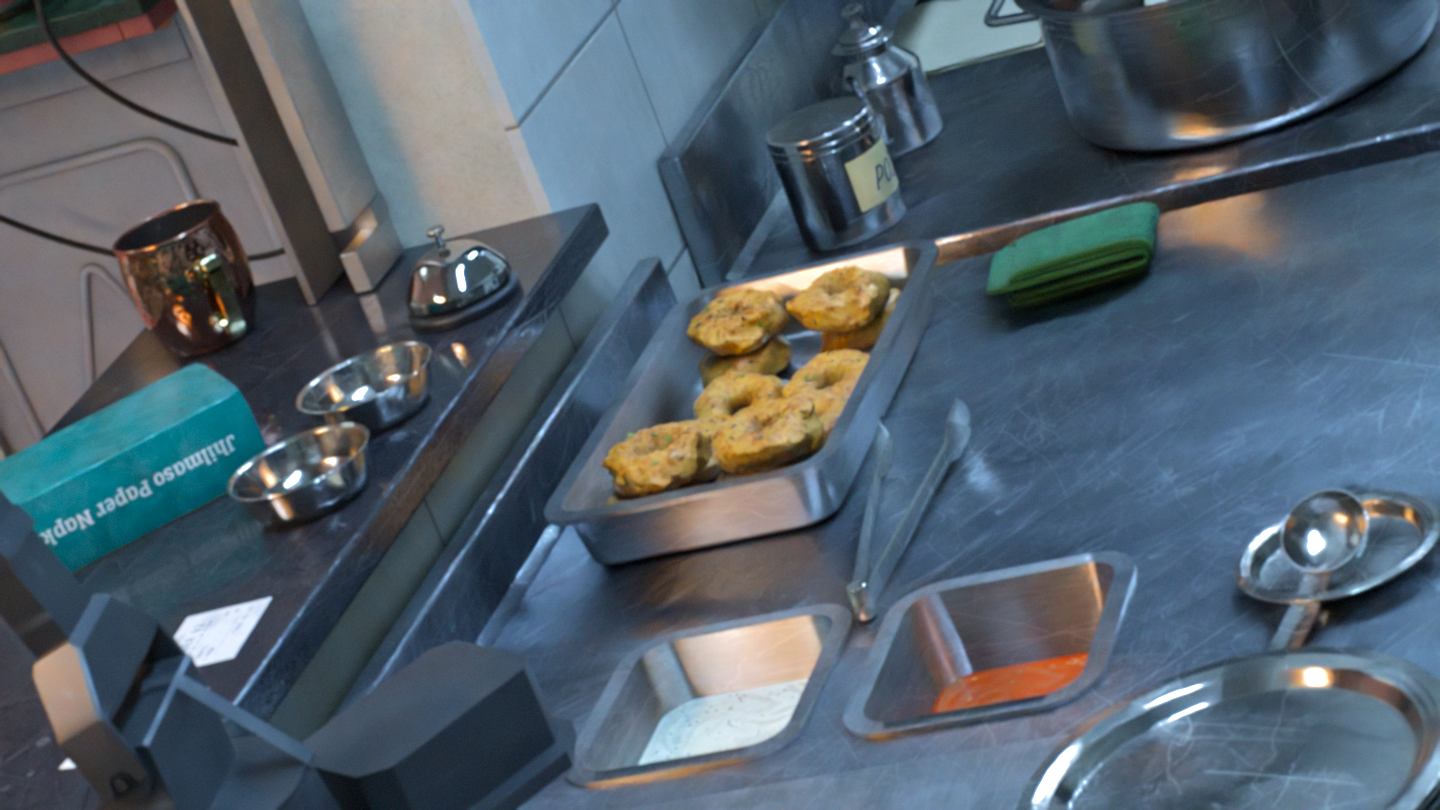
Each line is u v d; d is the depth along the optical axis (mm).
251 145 2533
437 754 1698
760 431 2320
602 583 2309
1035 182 2772
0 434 3851
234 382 2479
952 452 2267
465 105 2560
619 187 2707
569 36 2676
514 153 2568
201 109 3592
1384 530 1983
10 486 2255
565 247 2495
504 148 2568
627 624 2236
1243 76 2662
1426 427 2085
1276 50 2654
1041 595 2092
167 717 1621
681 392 2540
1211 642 1938
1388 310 2258
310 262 2579
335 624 2081
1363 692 1703
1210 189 2650
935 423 2353
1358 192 2458
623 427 2441
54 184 3684
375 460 2233
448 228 2613
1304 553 1969
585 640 2236
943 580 2129
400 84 2566
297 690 2105
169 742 1615
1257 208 2499
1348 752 1659
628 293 2630
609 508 2288
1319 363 2221
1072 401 2305
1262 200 2509
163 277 2519
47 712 1593
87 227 3698
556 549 2389
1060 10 2878
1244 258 2423
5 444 3856
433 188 2600
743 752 2011
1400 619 1886
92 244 3706
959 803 1859
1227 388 2237
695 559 2290
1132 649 1963
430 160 2590
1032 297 2491
